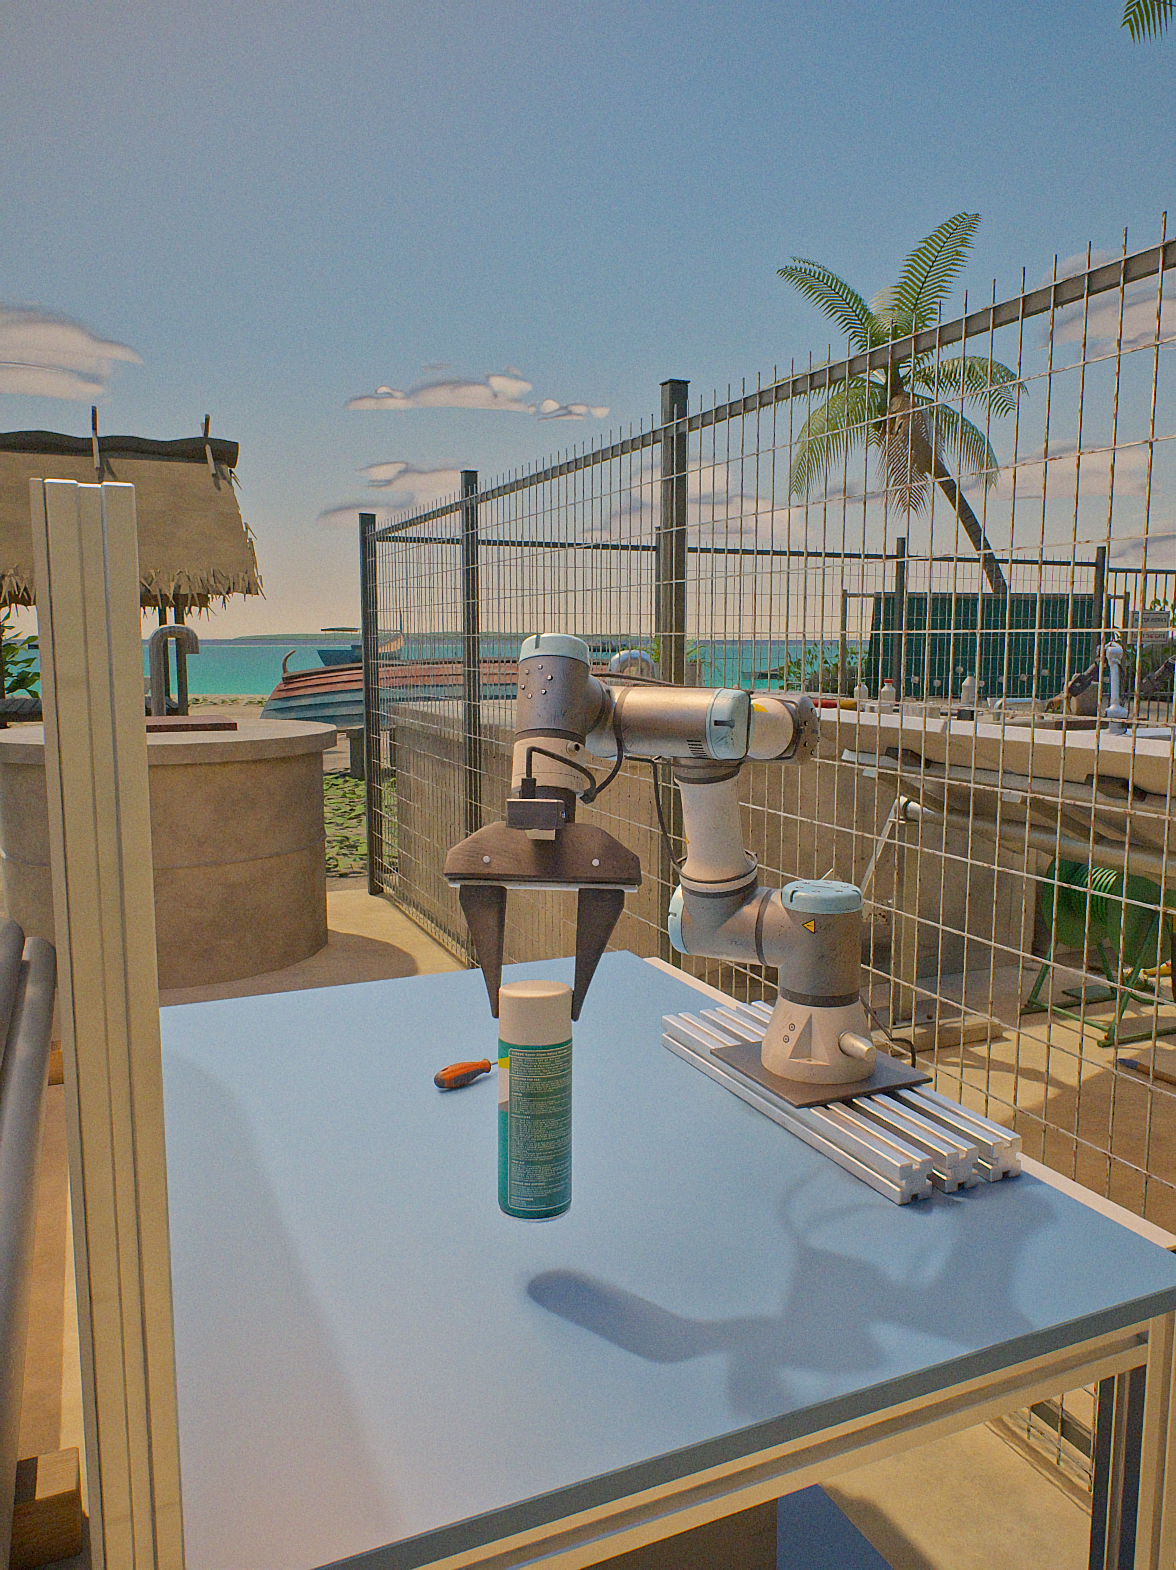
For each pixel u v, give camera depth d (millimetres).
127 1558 617
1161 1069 3438
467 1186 1126
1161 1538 1000
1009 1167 1142
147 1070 593
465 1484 729
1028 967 4505
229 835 4254
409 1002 1696
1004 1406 899
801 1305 926
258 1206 1086
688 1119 1284
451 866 981
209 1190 1117
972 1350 867
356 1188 1122
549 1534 738
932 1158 1100
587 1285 954
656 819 3825
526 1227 1048
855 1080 1273
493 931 972
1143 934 3690
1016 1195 1109
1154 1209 2593
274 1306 923
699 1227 1048
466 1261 990
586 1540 752
